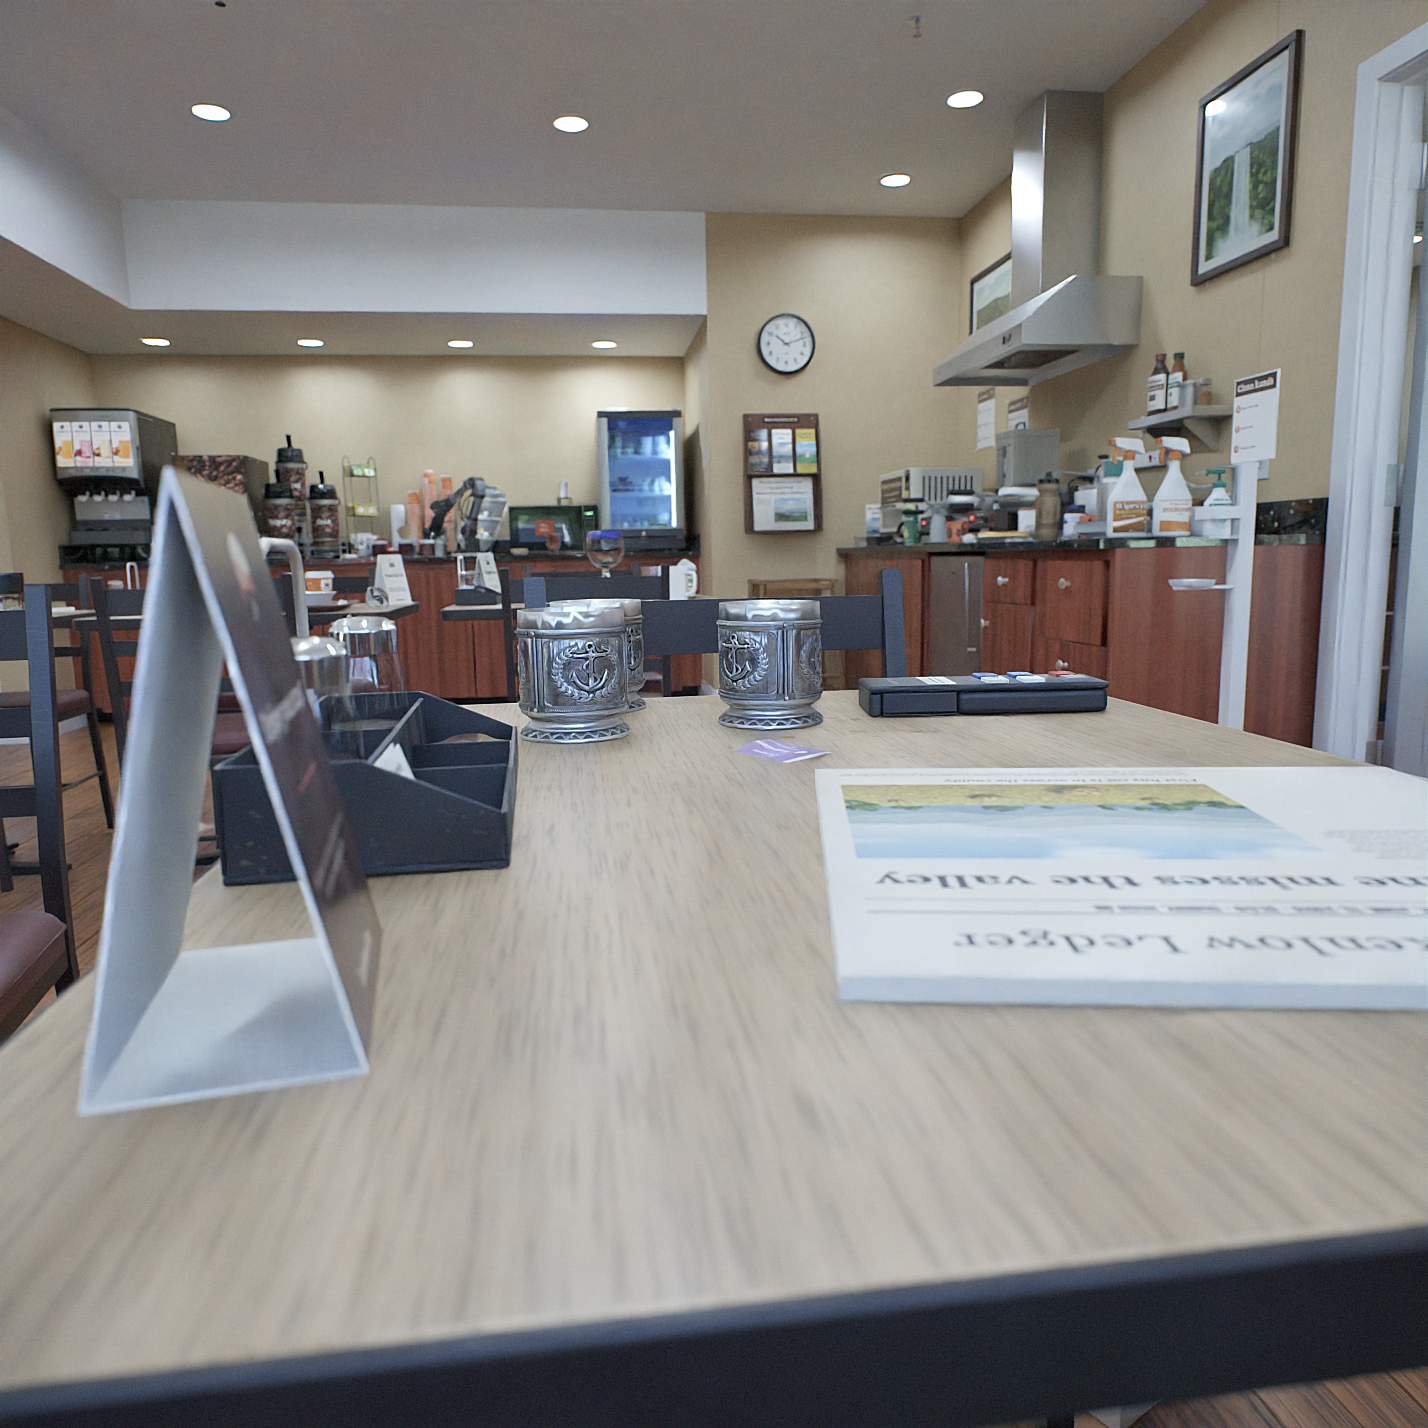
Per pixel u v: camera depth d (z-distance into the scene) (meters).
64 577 5.512
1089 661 2.918
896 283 5.395
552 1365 0.167
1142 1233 0.189
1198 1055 0.255
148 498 5.604
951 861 0.391
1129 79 3.762
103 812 3.653
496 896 0.386
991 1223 0.193
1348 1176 0.205
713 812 0.505
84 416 5.362
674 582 2.784
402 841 0.413
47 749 1.179
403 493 6.288
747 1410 0.173
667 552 5.889
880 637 1.105
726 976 0.308
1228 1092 0.237
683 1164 0.214
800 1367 0.173
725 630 0.747
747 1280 0.179
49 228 4.176
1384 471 2.761
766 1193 0.203
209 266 4.954
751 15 3.325
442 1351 0.165
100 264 4.626
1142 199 3.710
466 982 0.308
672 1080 0.248
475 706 0.887
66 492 5.499
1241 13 3.138
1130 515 2.808
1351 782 0.506
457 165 4.536
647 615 1.084
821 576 5.567
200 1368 0.162
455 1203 0.202
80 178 4.465
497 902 0.379
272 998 0.297
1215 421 3.316
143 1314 0.174
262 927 0.358
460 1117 0.233
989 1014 0.279
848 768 0.601
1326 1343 0.186
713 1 3.236
